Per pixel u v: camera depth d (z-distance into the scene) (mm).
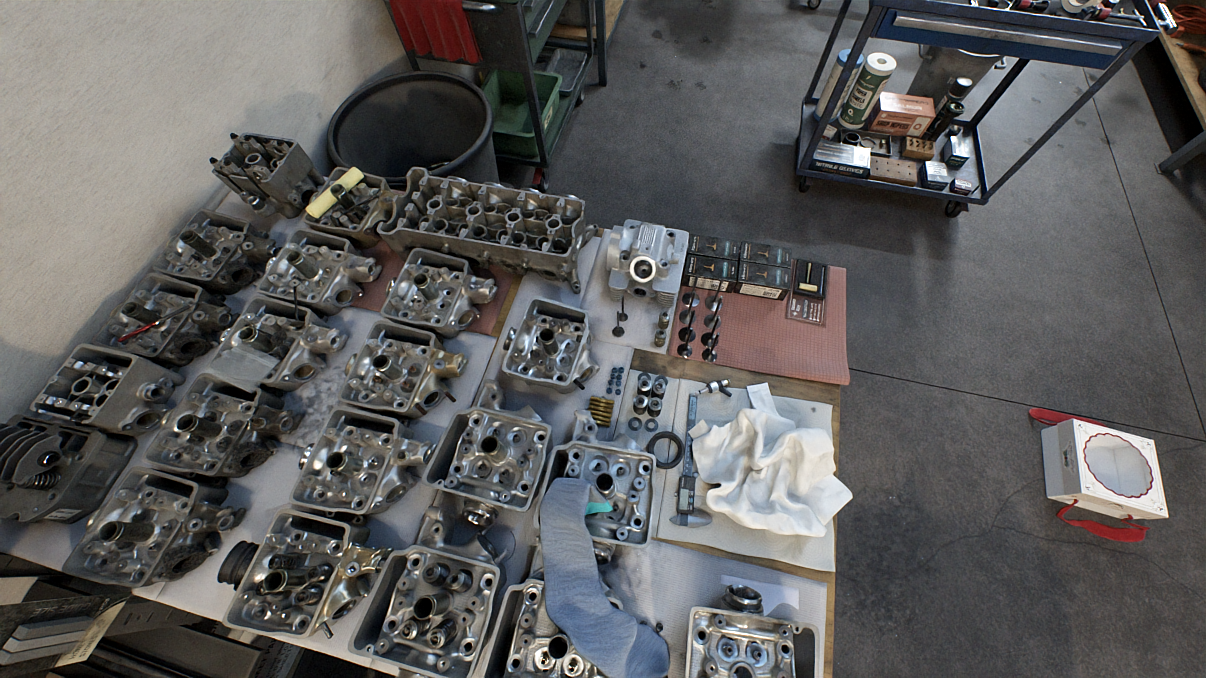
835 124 2089
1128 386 1663
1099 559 1413
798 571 725
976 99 2358
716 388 841
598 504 680
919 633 1330
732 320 923
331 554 686
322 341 848
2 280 760
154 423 820
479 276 972
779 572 724
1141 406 1630
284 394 858
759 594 657
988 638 1324
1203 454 1553
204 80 1001
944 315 1796
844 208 2037
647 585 717
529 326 859
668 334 910
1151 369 1693
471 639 630
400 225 902
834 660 1302
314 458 734
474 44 1419
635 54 2527
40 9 737
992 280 1868
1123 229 1983
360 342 905
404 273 888
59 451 720
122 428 773
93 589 989
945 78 1978
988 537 1443
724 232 1980
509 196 959
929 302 1823
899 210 2031
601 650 593
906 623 1342
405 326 838
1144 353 1721
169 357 845
